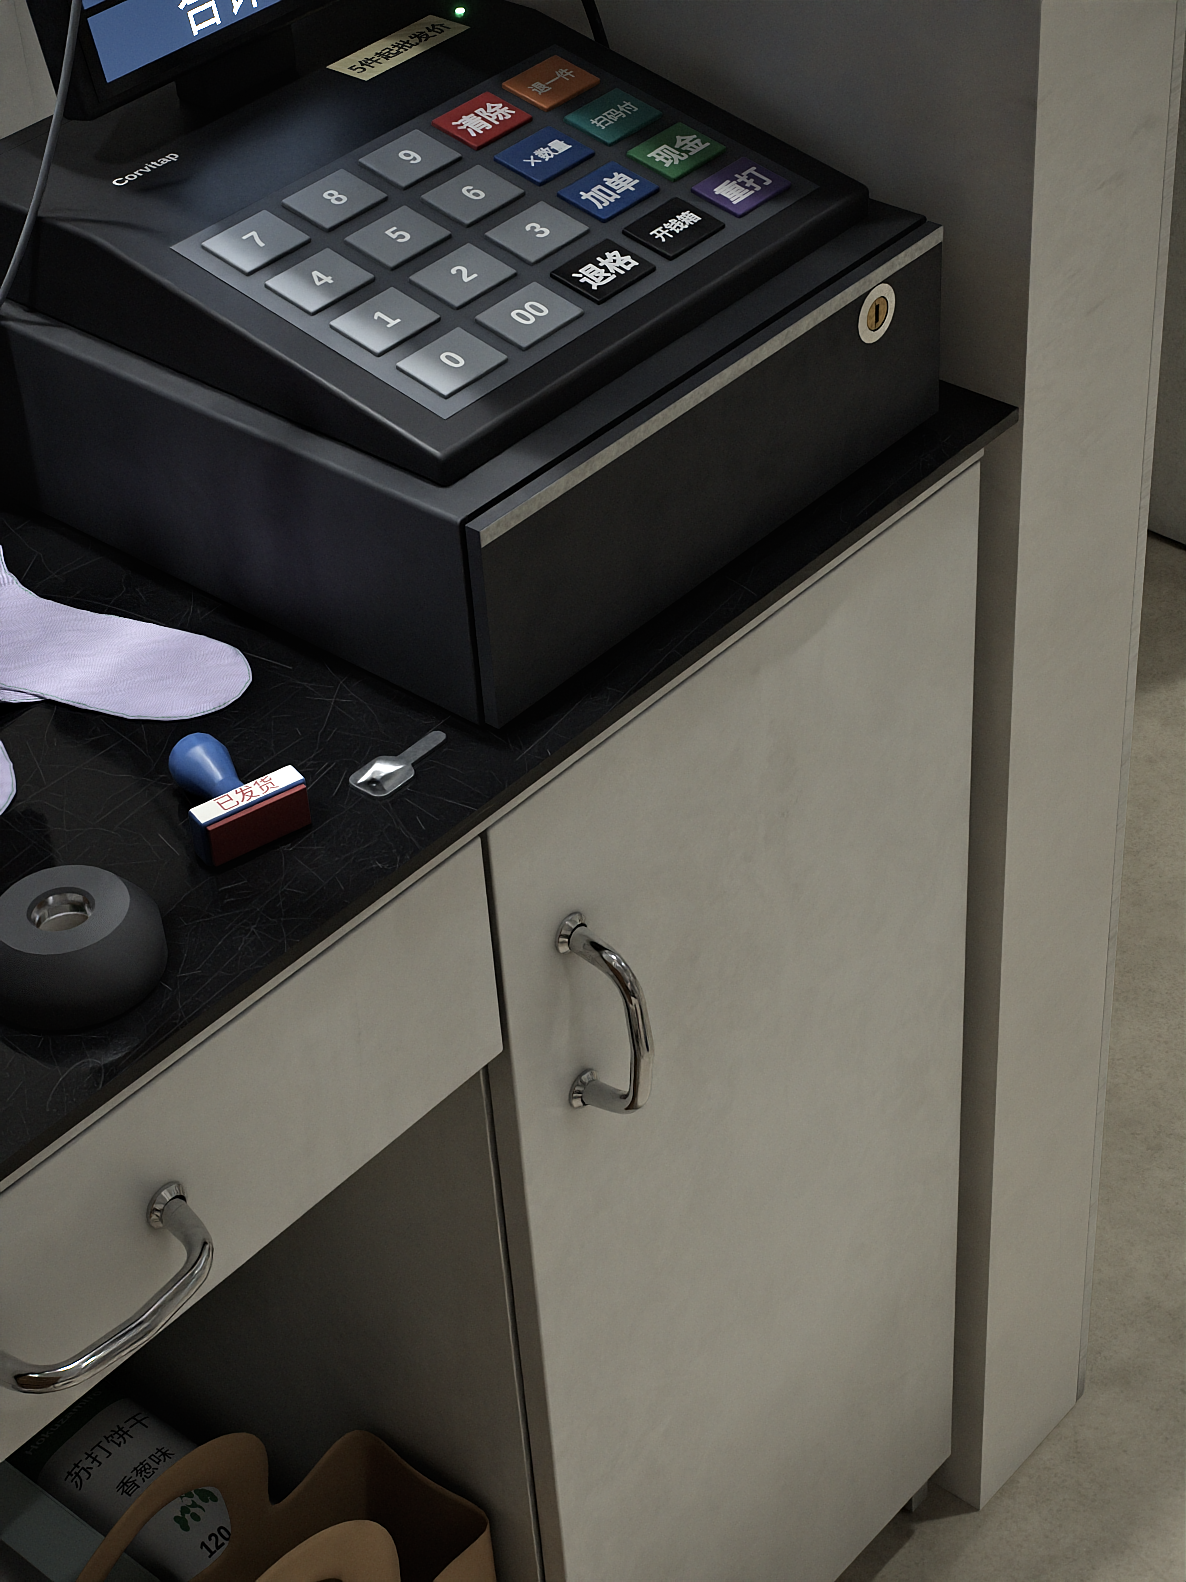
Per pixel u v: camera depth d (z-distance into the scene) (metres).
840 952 1.526
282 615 1.296
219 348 1.248
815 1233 1.634
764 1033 1.494
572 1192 1.403
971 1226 1.817
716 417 1.268
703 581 1.321
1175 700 2.696
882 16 1.367
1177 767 2.616
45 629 1.314
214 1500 1.731
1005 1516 1.975
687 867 1.370
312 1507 1.608
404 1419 1.587
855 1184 1.650
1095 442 1.507
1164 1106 2.277
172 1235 1.166
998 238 1.389
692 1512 1.648
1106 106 1.382
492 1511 1.571
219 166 1.319
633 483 1.238
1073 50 1.339
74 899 1.126
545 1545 1.553
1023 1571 1.939
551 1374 1.457
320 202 1.299
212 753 1.200
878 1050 1.607
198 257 1.266
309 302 1.245
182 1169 1.155
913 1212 1.728
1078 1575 1.934
